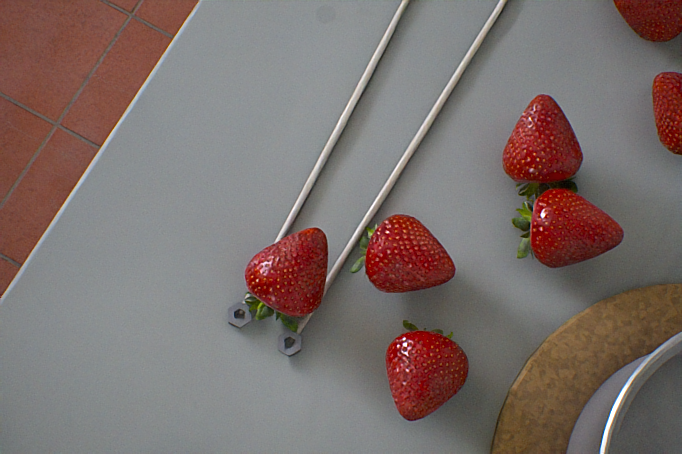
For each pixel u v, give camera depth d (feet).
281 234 1.554
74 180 3.281
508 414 1.473
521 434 1.466
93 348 1.511
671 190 1.605
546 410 1.476
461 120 1.625
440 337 1.429
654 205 1.598
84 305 1.528
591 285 1.561
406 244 1.446
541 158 1.494
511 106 1.634
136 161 1.590
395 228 1.460
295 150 1.603
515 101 1.637
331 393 1.505
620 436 1.455
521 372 1.495
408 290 1.475
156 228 1.562
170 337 1.519
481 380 1.517
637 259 1.574
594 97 1.643
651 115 1.638
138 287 1.537
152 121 1.608
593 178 1.606
